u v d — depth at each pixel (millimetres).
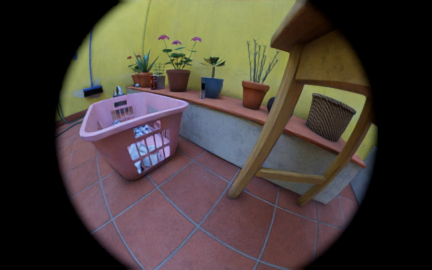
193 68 748
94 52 536
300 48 88
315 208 253
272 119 156
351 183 297
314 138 249
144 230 178
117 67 901
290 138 291
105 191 226
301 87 115
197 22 558
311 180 204
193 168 424
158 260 119
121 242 120
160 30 779
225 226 234
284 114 143
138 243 140
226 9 419
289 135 291
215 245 183
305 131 290
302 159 284
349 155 131
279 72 453
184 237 192
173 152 449
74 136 388
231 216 263
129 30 753
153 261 113
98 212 153
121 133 207
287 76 118
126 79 1087
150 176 347
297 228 203
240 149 419
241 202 308
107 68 789
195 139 562
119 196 236
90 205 153
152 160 372
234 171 434
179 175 380
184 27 630
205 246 178
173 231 200
